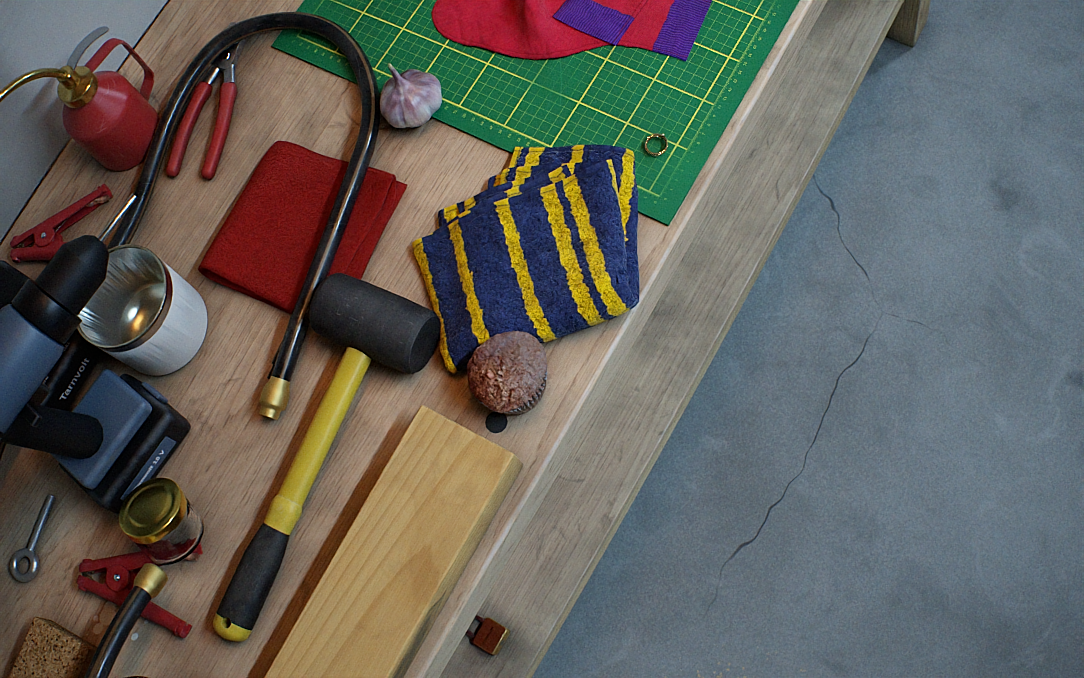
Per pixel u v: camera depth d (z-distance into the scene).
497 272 0.963
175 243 1.071
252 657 0.922
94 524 0.989
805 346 1.835
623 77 1.037
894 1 1.738
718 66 1.024
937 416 1.757
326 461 0.969
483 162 1.038
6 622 0.973
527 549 1.557
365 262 1.015
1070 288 1.783
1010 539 1.672
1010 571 1.656
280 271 1.025
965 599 1.656
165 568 0.963
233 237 1.030
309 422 0.984
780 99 1.715
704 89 1.018
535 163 1.012
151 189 1.085
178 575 0.958
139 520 0.919
